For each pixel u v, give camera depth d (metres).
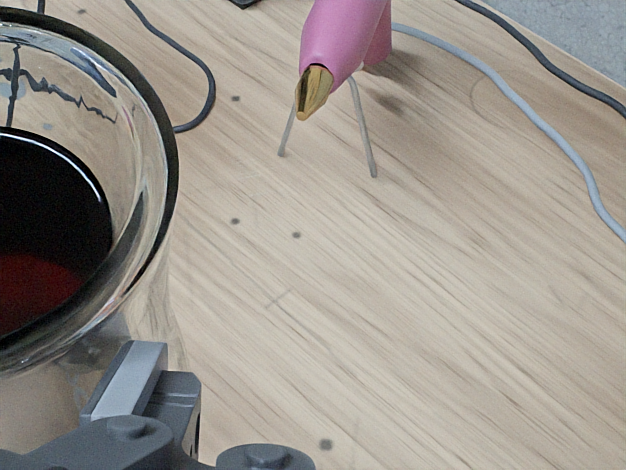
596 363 0.578
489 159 0.676
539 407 0.559
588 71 0.734
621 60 0.720
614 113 0.707
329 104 0.704
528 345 0.584
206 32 0.747
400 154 0.676
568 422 0.554
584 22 0.726
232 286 0.603
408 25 0.760
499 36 0.755
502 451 0.541
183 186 0.651
